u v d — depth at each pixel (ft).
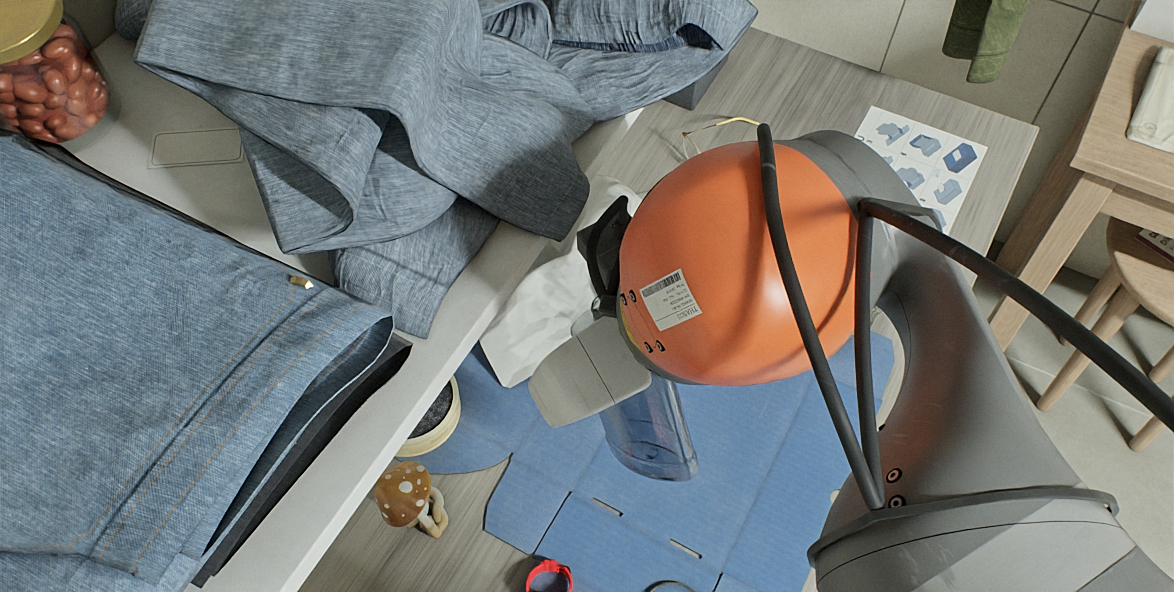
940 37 6.537
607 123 2.308
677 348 1.721
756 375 1.712
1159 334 7.077
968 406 1.588
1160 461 6.544
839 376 3.900
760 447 3.729
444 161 1.932
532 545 3.514
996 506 1.465
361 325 1.793
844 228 1.697
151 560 1.523
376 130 1.838
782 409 3.818
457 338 1.981
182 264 1.886
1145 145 4.717
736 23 2.371
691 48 2.435
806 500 3.616
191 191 2.186
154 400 1.700
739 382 1.760
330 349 1.742
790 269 1.533
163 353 1.765
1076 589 1.416
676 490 3.631
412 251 1.998
